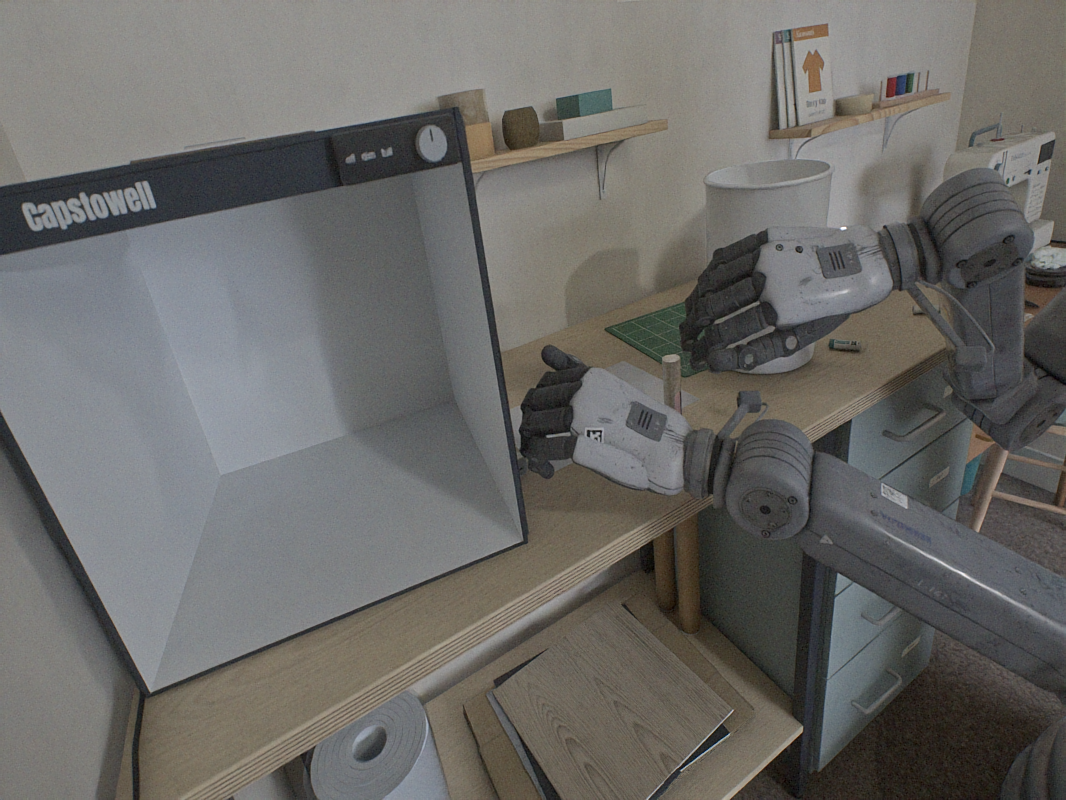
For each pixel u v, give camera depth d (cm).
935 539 50.4
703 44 128.4
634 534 66.0
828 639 107.3
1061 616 47.7
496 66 106.2
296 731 50.2
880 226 181.6
